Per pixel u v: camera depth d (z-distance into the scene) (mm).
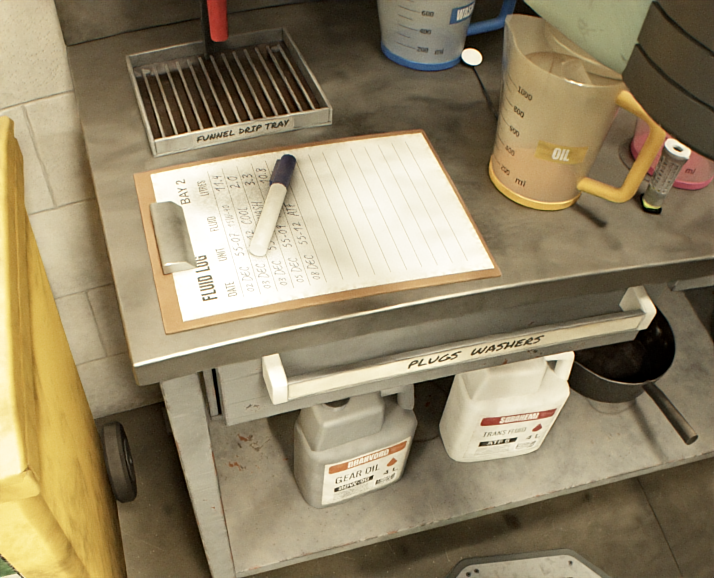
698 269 683
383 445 1144
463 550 1527
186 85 758
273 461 1330
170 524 1568
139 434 1648
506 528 1542
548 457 1318
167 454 1628
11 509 724
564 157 619
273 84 755
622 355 1393
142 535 1561
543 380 1158
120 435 1463
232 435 1351
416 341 753
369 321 656
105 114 763
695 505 1549
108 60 806
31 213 1096
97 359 1480
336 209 686
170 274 663
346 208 686
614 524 1538
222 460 1334
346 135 735
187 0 804
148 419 1662
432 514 1284
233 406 783
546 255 667
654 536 1525
